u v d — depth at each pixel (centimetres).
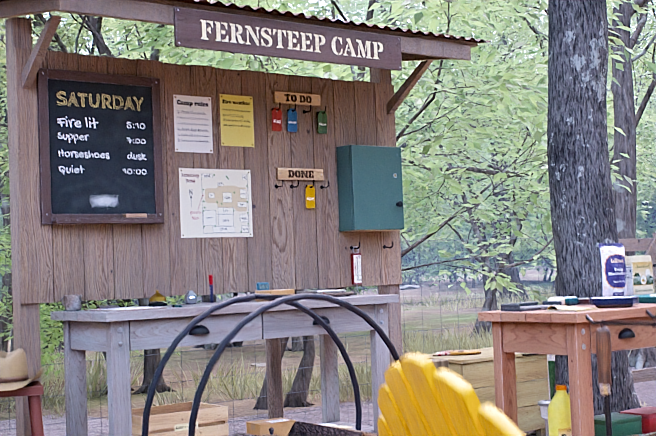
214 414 490.9
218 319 483.8
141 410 501.0
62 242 494.8
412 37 561.1
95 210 504.3
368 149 593.2
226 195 550.3
